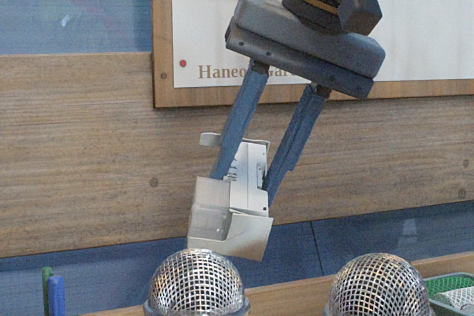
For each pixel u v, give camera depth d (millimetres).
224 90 1003
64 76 920
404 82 1128
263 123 1044
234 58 1003
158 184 986
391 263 403
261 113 1041
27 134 907
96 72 936
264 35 642
